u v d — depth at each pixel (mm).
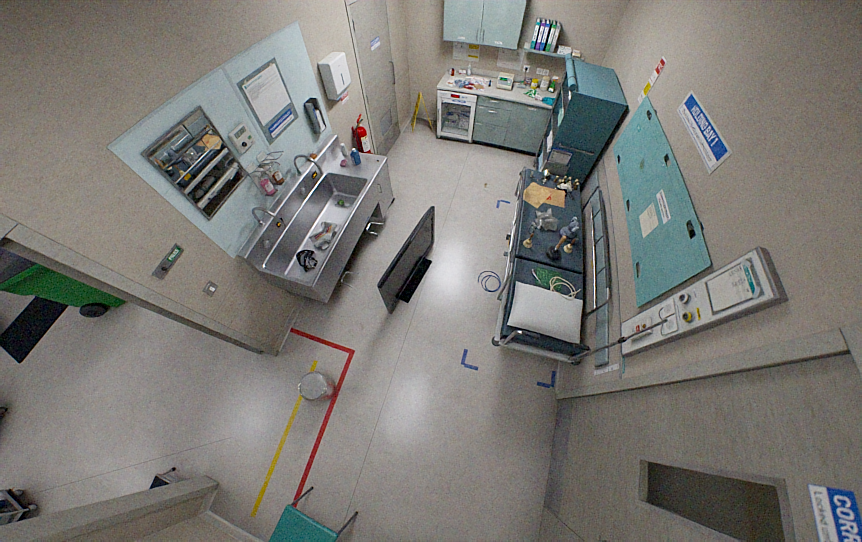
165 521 1460
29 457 1877
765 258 756
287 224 2153
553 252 2187
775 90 803
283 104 1795
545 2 2624
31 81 629
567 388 2182
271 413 2253
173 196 1236
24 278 1851
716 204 1048
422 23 3181
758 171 853
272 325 2378
